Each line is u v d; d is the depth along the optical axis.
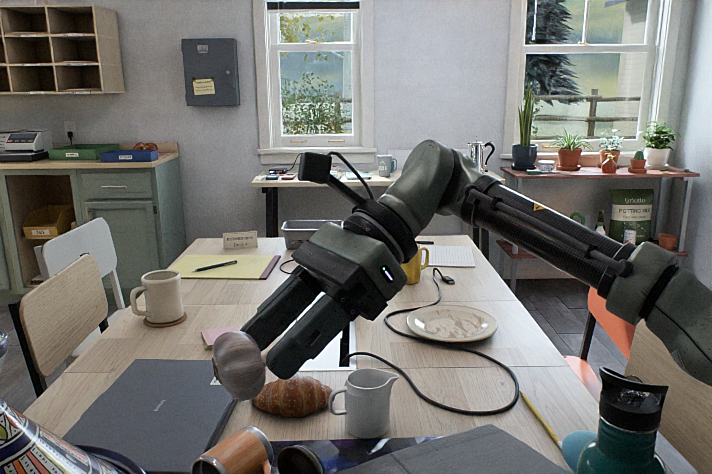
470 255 1.778
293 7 3.412
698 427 1.000
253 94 3.527
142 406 0.924
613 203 3.549
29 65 3.164
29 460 0.555
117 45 3.401
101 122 3.561
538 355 1.134
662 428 1.095
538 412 0.925
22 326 1.278
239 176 3.655
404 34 3.448
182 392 0.965
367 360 1.121
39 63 3.165
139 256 3.296
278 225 3.738
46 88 3.498
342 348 1.412
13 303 1.275
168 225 3.395
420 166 0.524
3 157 3.183
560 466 0.806
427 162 0.522
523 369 1.079
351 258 0.474
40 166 3.128
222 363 0.456
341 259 0.481
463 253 1.800
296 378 0.944
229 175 3.652
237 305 1.407
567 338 2.946
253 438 0.767
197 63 3.383
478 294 1.465
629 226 3.535
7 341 0.548
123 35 3.433
